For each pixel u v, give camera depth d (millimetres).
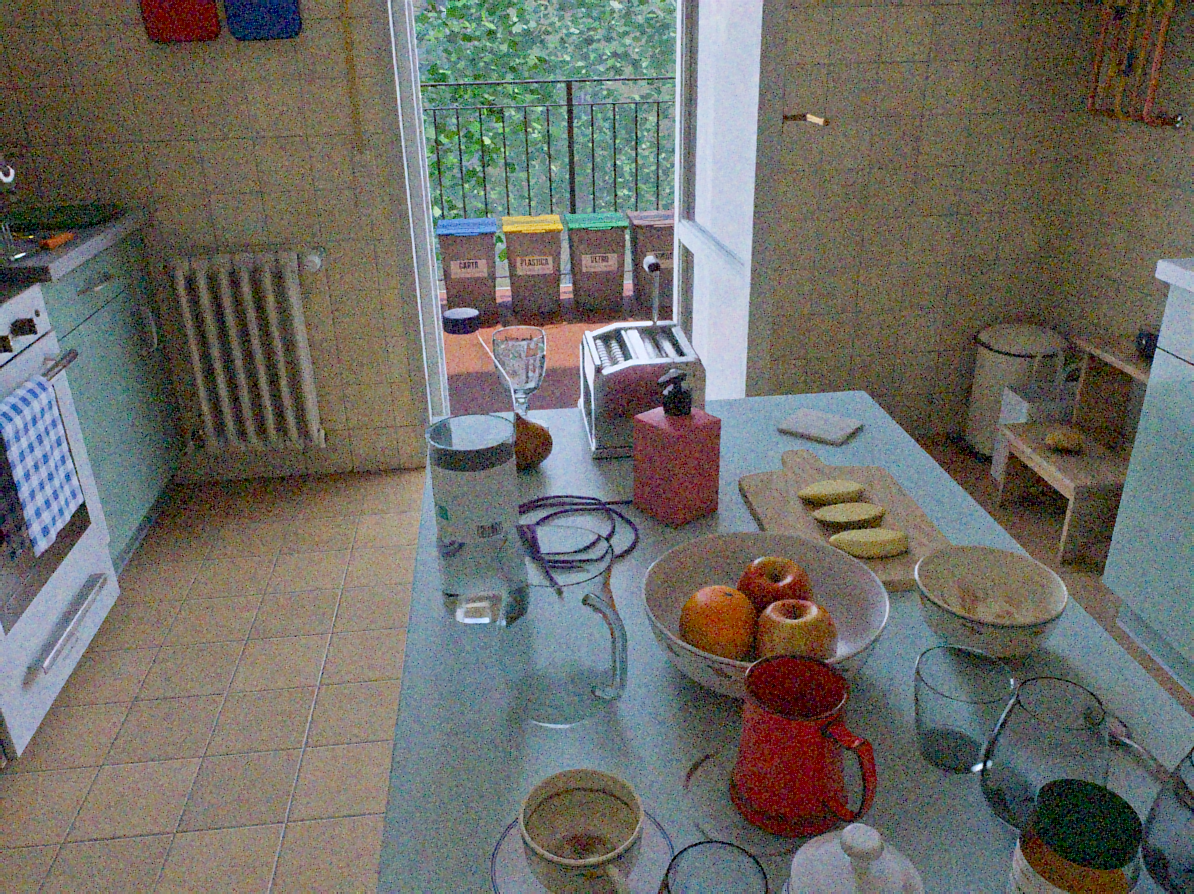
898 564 1050
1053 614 872
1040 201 3011
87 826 1772
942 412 3284
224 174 2710
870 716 851
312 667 2195
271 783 1865
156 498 2893
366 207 2786
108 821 1783
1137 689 875
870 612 914
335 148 2714
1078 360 3021
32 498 1819
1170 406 1959
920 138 2887
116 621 2378
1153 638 2158
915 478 1274
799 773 707
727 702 872
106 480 2388
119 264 2559
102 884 1652
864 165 2902
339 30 2590
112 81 2580
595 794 713
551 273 4651
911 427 3295
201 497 2986
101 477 2360
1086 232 2936
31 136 2613
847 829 603
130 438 2558
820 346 3132
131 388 2587
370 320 2931
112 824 1776
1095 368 2668
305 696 2102
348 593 2474
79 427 2211
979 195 2981
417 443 3116
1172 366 1946
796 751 700
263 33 2517
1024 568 965
